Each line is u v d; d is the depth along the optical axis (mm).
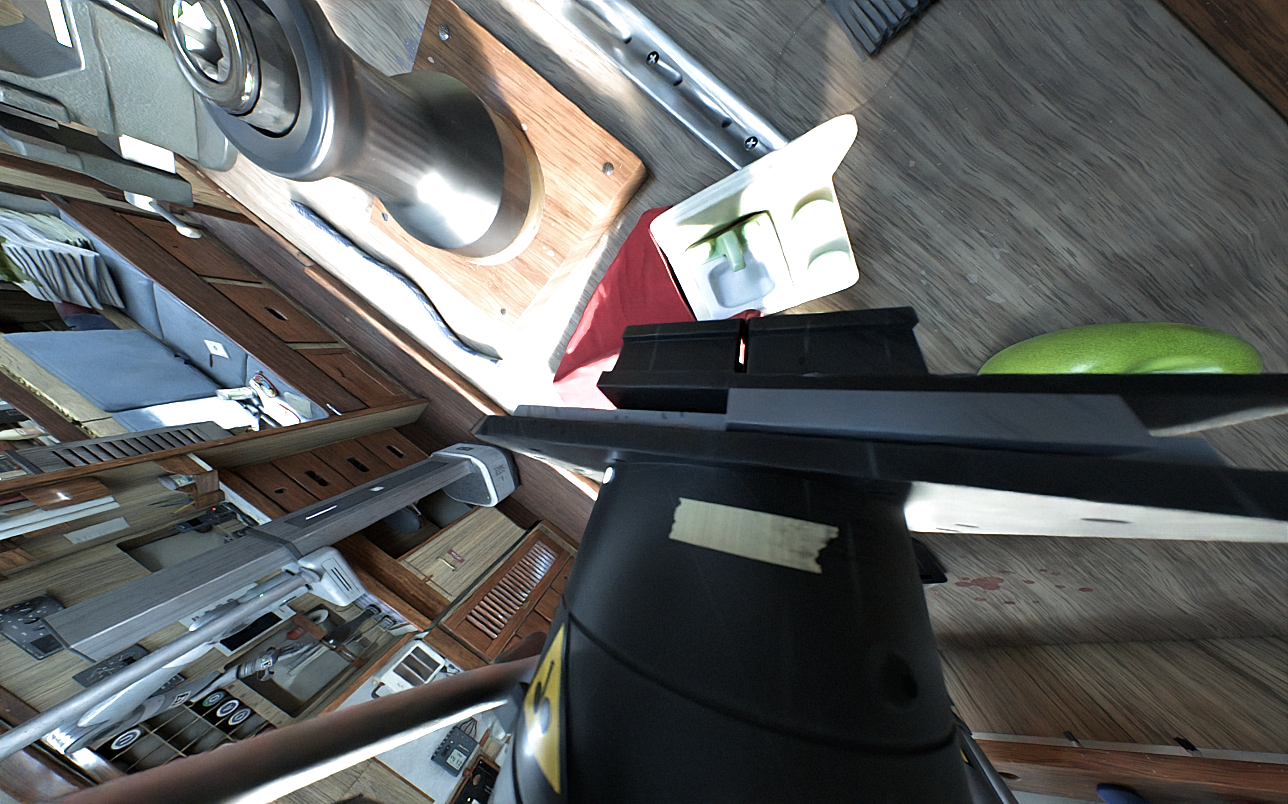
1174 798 184
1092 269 171
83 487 796
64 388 1226
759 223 138
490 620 1299
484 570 1439
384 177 171
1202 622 234
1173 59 136
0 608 902
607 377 53
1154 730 220
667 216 123
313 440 1345
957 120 163
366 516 1058
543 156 218
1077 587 252
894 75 163
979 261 184
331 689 1158
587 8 183
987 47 150
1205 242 155
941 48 154
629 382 50
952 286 193
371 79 142
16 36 250
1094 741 227
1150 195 154
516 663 55
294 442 1269
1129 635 256
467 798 1144
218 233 1666
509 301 283
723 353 53
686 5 176
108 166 305
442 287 326
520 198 214
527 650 58
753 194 119
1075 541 237
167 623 691
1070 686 259
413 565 1268
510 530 1661
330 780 1018
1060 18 140
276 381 1369
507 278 272
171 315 1406
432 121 169
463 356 362
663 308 257
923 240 188
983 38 149
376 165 162
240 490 1106
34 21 242
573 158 212
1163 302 168
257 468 1192
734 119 184
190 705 976
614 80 202
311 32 114
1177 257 160
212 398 1427
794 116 182
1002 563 264
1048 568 253
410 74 172
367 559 1202
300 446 1323
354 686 1063
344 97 127
